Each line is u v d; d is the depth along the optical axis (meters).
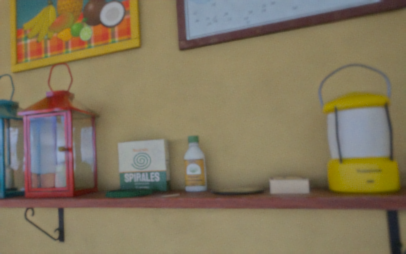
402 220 0.608
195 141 0.708
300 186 0.568
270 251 0.694
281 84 0.702
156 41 0.821
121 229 0.834
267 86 0.713
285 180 0.578
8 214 0.984
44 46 0.950
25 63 0.965
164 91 0.806
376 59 0.636
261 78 0.718
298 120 0.685
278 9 0.703
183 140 0.781
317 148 0.669
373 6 0.629
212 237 0.743
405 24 0.621
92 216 0.869
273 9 0.707
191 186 0.698
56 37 0.934
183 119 0.783
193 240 0.760
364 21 0.647
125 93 0.848
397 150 0.617
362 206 0.475
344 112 0.535
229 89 0.744
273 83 0.708
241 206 0.541
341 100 0.534
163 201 0.594
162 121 0.804
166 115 0.801
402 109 0.617
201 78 0.771
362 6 0.636
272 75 0.710
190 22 0.780
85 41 0.895
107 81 0.871
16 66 0.979
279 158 0.696
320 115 0.670
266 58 0.716
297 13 0.688
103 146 0.866
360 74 0.646
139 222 0.815
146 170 0.764
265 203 0.527
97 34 0.881
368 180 0.506
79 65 0.909
